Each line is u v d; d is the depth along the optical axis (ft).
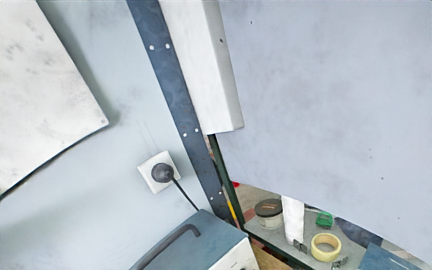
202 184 1.265
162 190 1.014
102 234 0.773
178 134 0.846
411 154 0.424
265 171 1.066
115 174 0.668
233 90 0.613
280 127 0.711
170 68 0.487
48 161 0.312
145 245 1.119
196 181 1.206
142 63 0.371
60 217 0.483
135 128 0.601
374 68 0.270
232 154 1.135
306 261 1.665
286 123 0.670
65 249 0.571
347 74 0.334
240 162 1.156
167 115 0.698
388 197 0.630
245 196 7.614
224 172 1.386
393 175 0.540
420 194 0.504
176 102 0.675
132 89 0.436
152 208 1.023
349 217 0.889
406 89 0.267
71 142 0.351
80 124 0.340
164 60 0.430
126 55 0.292
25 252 0.353
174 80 0.559
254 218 2.184
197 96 0.687
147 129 0.663
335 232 1.865
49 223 0.436
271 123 0.718
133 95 0.463
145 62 0.377
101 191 0.644
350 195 0.777
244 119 0.789
